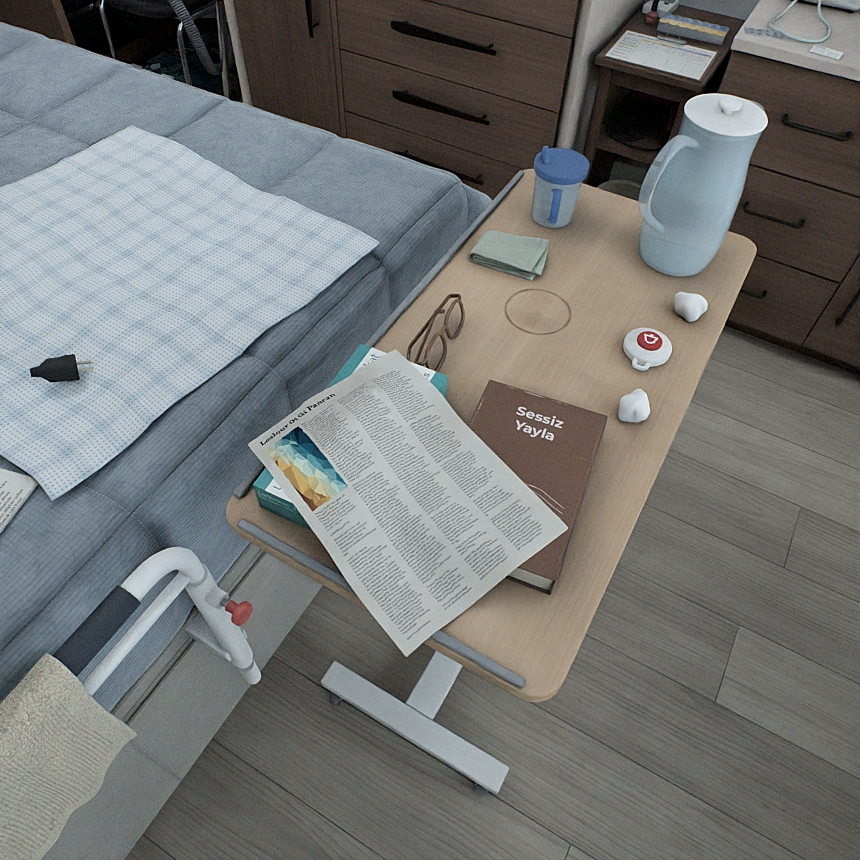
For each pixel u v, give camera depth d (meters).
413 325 0.903
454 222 1.229
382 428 0.731
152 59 2.605
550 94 1.812
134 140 1.260
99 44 2.575
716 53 1.741
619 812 1.288
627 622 1.515
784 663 1.464
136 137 1.265
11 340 0.951
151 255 1.066
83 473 0.817
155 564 0.719
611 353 0.878
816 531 1.661
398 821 1.274
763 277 1.852
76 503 0.806
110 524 0.793
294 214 1.130
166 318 0.980
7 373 0.914
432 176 1.212
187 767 1.212
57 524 0.785
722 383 1.947
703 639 1.494
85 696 0.675
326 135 1.301
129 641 0.737
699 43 1.780
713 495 1.719
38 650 0.726
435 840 1.256
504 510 0.696
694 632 1.503
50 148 1.252
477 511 0.695
